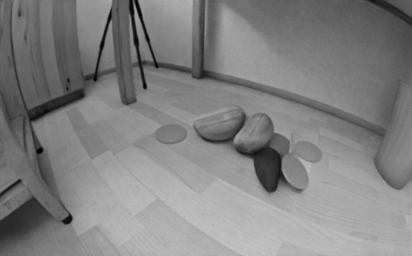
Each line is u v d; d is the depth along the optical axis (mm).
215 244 220
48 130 478
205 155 426
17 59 363
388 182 227
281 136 481
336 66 560
